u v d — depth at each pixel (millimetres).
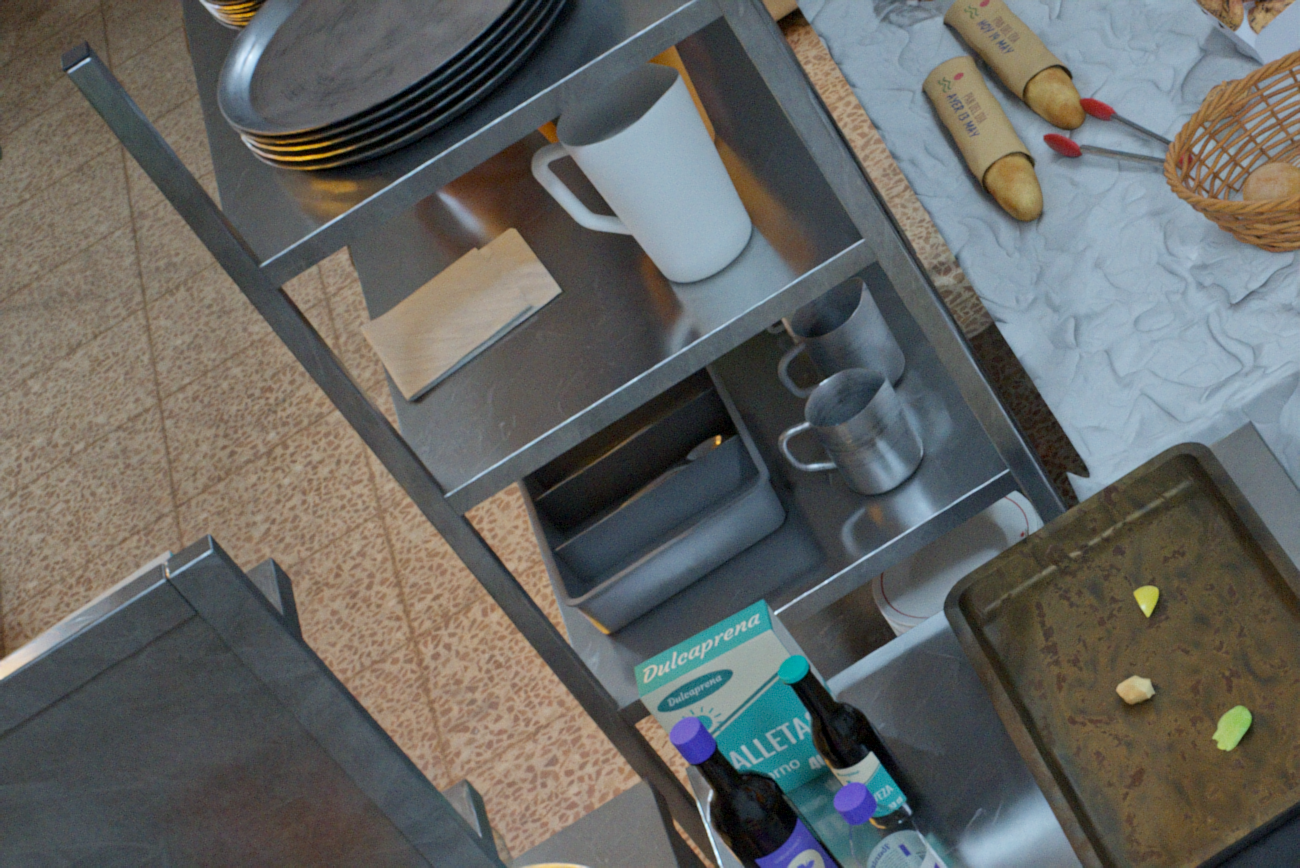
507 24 2711
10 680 2072
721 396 3295
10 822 2141
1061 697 2937
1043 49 3735
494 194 3264
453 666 4873
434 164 2695
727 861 2970
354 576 5176
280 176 2794
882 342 3272
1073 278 3441
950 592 3059
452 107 2734
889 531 3121
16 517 5810
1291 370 3158
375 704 4887
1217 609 2935
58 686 2089
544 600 4898
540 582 4938
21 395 6160
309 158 2719
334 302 5885
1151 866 2730
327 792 2228
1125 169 3553
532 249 3147
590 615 3159
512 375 2988
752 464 3268
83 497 5756
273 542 5360
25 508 5820
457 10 2771
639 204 2891
